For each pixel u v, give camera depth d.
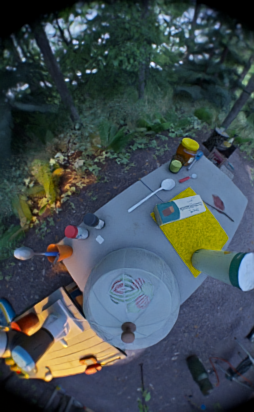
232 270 0.133
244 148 1.842
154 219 0.356
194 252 0.308
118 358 0.171
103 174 1.332
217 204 0.379
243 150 1.800
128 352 0.605
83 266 0.306
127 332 0.100
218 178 0.430
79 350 0.182
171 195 0.393
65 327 0.197
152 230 0.349
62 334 0.174
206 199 0.388
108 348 0.200
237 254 0.147
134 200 0.387
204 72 1.113
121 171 1.440
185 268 0.301
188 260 0.306
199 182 0.417
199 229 0.341
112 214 0.369
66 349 0.174
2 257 0.920
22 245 1.037
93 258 0.317
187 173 0.434
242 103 0.716
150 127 1.472
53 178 1.120
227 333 0.581
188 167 0.447
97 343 0.206
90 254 0.321
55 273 0.958
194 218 0.355
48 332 0.143
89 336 0.218
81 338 0.210
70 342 0.194
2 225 0.992
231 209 0.371
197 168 0.447
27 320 0.171
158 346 0.636
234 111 0.930
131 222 0.359
